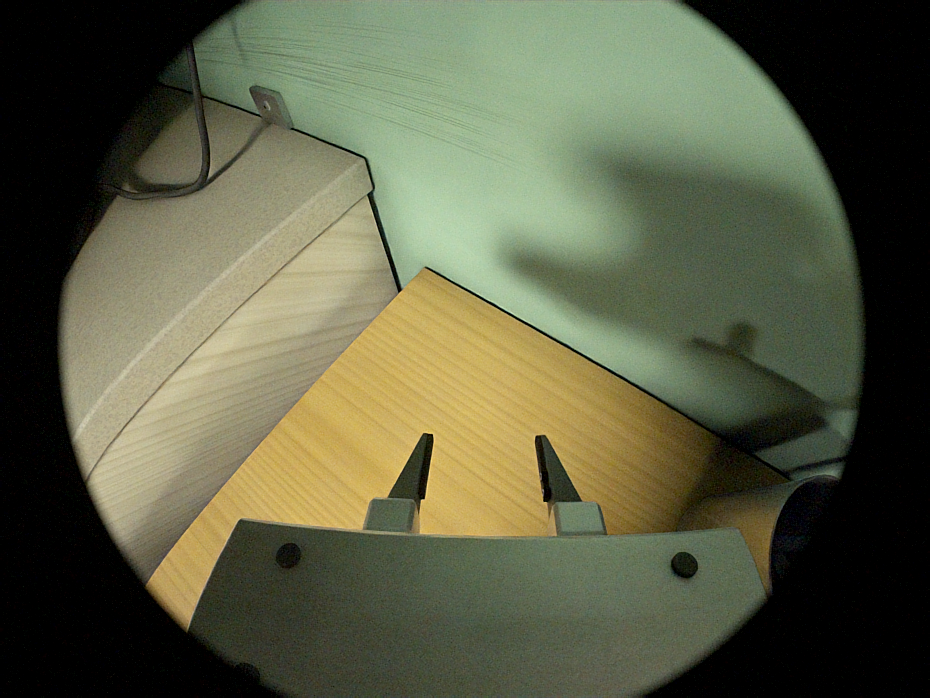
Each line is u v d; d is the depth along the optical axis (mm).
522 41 130
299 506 234
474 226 244
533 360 281
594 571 76
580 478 239
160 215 235
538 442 131
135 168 271
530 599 72
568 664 60
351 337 373
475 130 181
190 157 269
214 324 217
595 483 237
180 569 212
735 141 112
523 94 149
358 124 231
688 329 196
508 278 267
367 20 161
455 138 193
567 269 221
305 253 260
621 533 221
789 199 113
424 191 247
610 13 104
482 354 285
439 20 142
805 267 127
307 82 225
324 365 357
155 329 188
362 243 309
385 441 255
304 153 259
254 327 254
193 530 225
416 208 270
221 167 257
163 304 196
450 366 281
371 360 285
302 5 171
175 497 261
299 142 266
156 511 248
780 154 104
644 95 120
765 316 157
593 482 237
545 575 76
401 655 63
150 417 210
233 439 293
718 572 72
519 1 118
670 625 64
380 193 283
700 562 74
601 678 57
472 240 258
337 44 184
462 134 188
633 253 181
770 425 208
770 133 102
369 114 217
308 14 175
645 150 137
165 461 237
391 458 249
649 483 235
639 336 227
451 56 154
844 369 143
